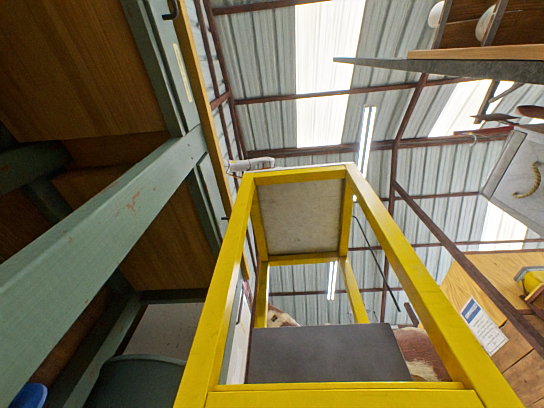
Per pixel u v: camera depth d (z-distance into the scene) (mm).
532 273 2370
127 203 364
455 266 3031
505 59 835
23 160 643
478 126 4421
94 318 934
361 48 3311
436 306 329
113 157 785
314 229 929
